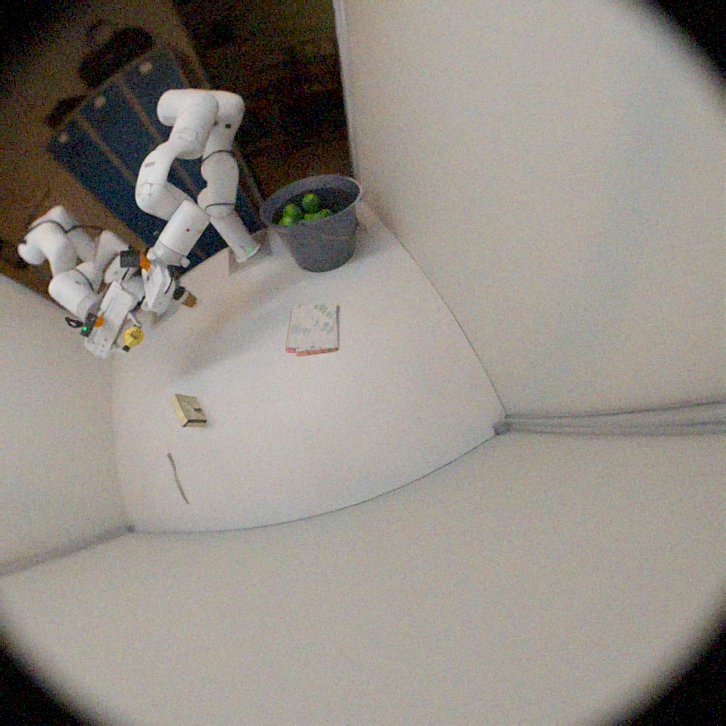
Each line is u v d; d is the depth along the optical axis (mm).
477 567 114
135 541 270
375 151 451
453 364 500
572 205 126
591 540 60
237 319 601
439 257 482
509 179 188
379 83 232
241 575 186
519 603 54
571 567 53
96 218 676
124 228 943
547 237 185
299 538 304
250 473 446
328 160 2464
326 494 422
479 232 310
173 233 248
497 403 455
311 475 440
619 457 102
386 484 421
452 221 364
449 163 269
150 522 376
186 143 181
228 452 467
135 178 544
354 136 472
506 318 346
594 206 101
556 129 82
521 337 321
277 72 2214
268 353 552
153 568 164
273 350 553
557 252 181
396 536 231
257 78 2182
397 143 350
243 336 578
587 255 140
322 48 1831
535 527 118
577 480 130
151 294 257
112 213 596
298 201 546
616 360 138
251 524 396
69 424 304
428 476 408
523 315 297
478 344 479
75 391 372
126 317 301
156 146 143
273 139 3619
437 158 285
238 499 421
